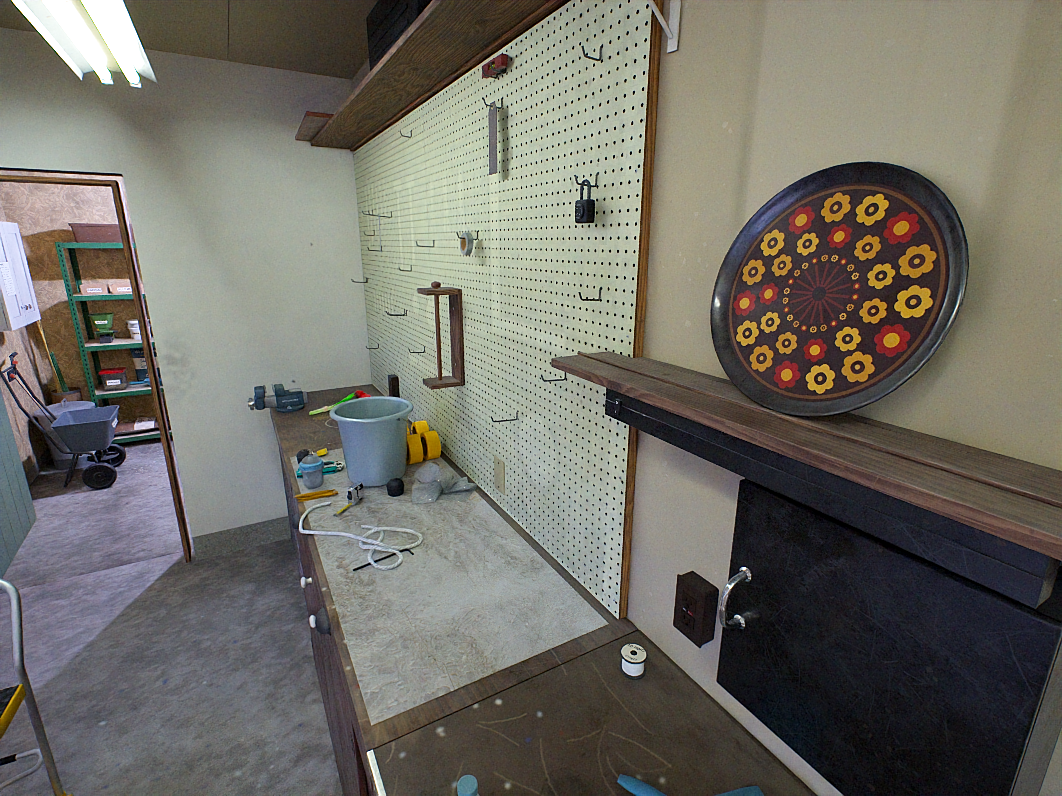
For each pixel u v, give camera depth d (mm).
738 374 772
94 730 1952
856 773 637
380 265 2694
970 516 459
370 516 1675
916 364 575
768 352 742
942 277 574
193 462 2872
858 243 654
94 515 3485
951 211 562
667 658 1108
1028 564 432
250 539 3116
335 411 1864
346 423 1794
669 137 928
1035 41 508
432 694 1015
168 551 3083
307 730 1956
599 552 1250
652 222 992
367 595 1299
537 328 1369
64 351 4562
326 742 1909
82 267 4492
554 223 1235
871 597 593
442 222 1861
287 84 2684
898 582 565
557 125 1174
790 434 628
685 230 924
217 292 2744
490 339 1634
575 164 1134
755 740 926
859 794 637
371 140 2536
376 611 1243
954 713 534
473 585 1339
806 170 721
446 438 2131
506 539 1548
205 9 1979
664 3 899
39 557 3019
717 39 817
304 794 1729
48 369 4537
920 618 551
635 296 1020
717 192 854
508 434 1609
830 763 667
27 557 3018
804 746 698
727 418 685
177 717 2007
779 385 722
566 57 1113
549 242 1265
